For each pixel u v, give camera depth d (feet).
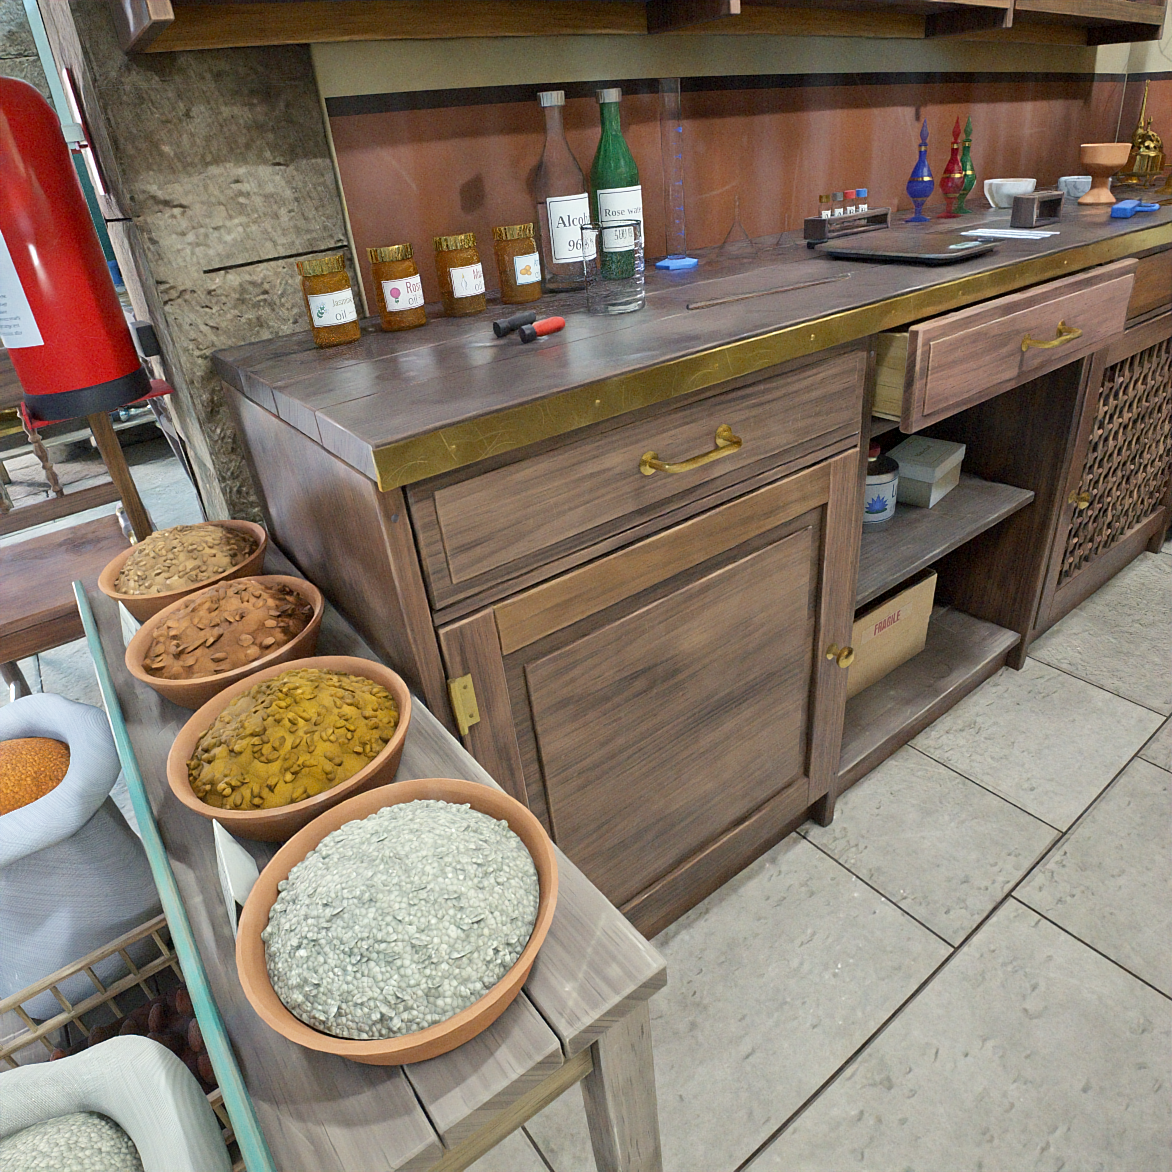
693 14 3.405
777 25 4.088
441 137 3.312
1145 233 3.920
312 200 3.105
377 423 1.975
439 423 1.930
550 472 2.233
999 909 3.698
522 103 3.468
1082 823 4.084
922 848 4.063
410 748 2.072
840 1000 3.390
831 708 3.763
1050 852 3.961
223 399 3.174
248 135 2.881
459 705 2.317
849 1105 3.002
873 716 4.568
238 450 3.283
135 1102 1.503
